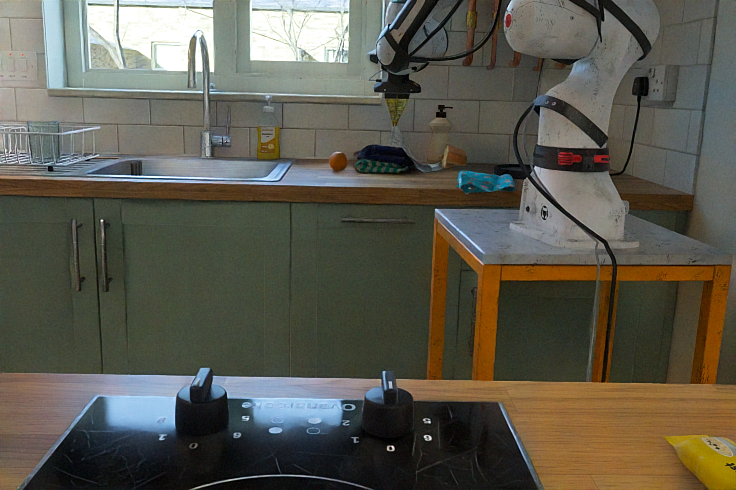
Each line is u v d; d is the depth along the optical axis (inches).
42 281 65.59
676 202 64.24
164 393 20.35
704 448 16.42
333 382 21.43
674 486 16.26
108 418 18.25
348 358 67.89
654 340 67.87
